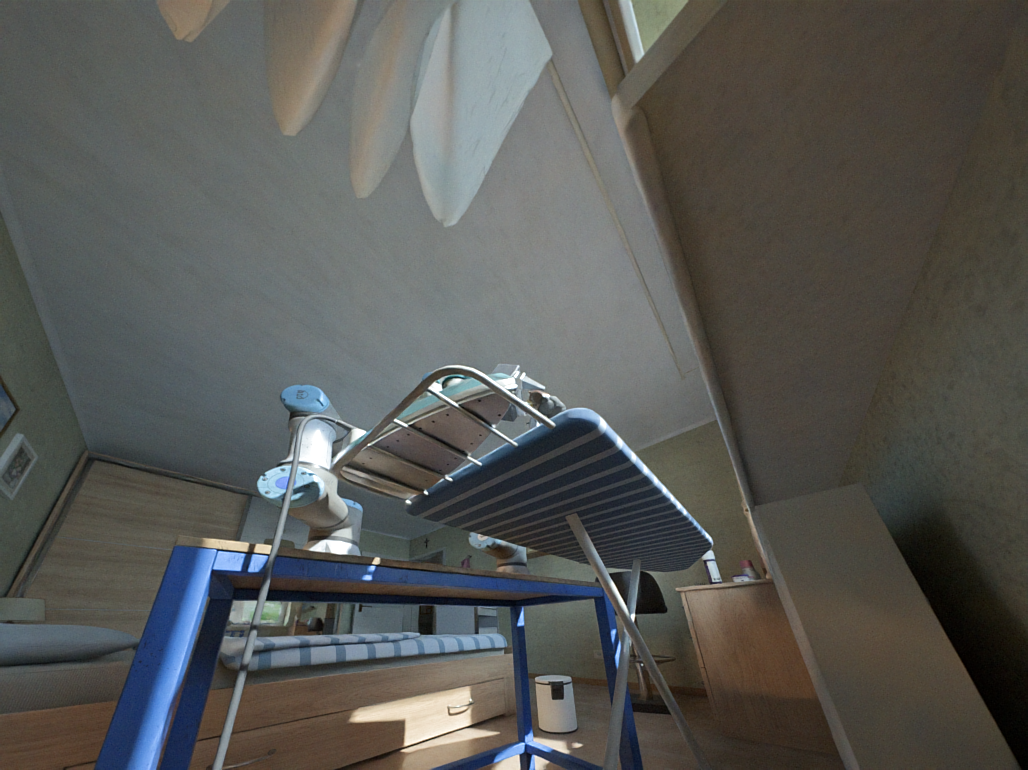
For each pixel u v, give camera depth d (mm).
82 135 881
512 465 381
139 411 1950
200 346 1528
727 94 105
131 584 2200
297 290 1293
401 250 1169
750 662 1189
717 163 121
